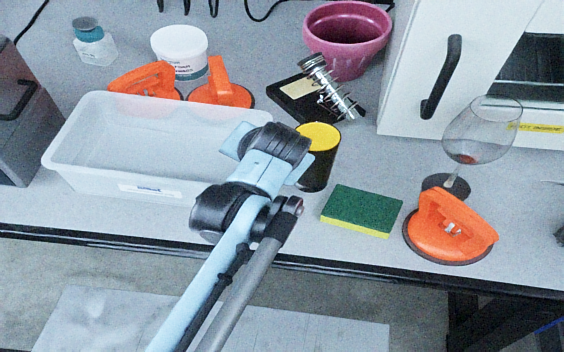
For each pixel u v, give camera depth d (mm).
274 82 1029
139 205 853
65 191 872
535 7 648
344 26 1020
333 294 1551
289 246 805
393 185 874
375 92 1009
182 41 975
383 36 921
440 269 781
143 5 1177
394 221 795
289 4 1178
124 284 1577
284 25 1135
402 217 836
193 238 815
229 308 368
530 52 989
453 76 763
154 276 1591
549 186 871
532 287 765
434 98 744
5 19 1143
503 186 872
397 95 814
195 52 964
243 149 591
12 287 1578
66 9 1166
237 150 586
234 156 615
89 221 836
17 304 1547
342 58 936
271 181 481
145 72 908
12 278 1596
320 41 919
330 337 837
